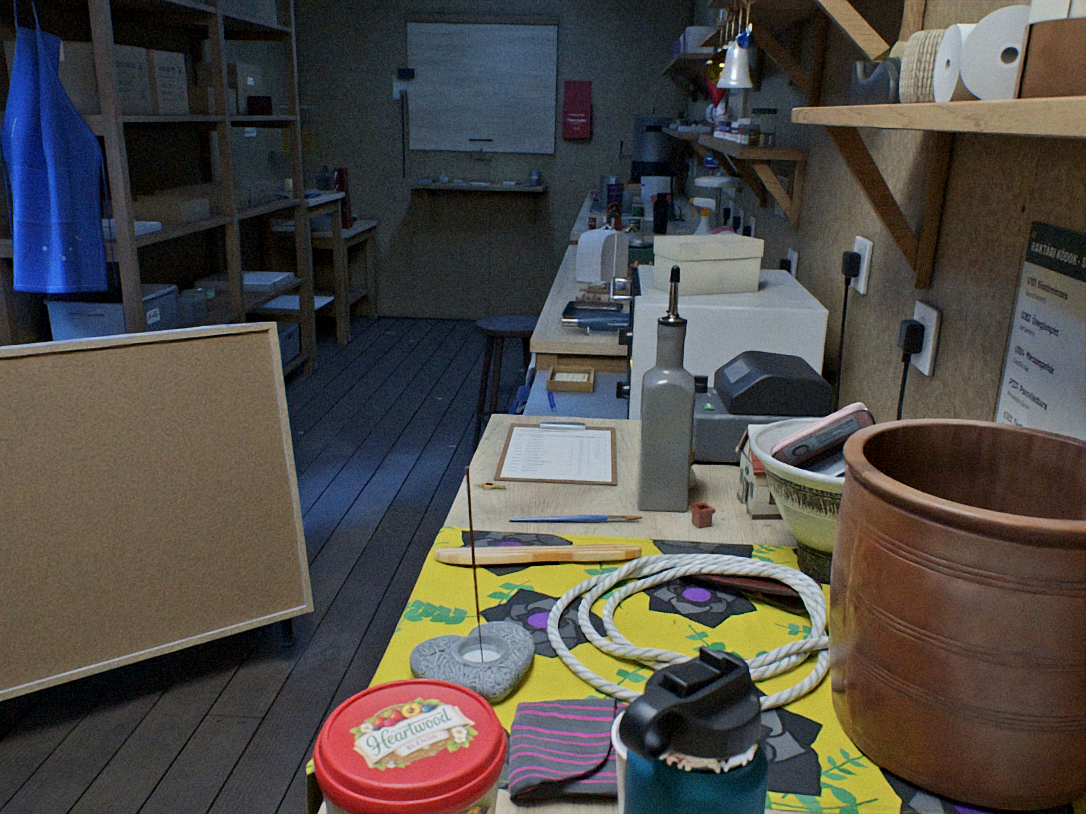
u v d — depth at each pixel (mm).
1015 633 622
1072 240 857
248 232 5420
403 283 6439
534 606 939
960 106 644
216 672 2402
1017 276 975
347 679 2383
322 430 4213
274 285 4594
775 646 880
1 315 3240
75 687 2331
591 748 717
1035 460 780
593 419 1523
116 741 2139
